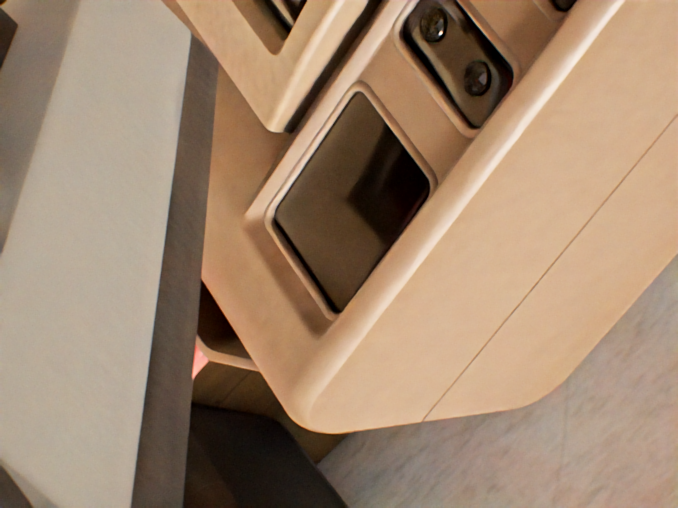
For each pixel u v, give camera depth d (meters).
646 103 0.185
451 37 0.183
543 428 0.520
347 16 0.190
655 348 0.504
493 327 0.209
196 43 0.065
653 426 0.500
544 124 0.177
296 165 0.199
